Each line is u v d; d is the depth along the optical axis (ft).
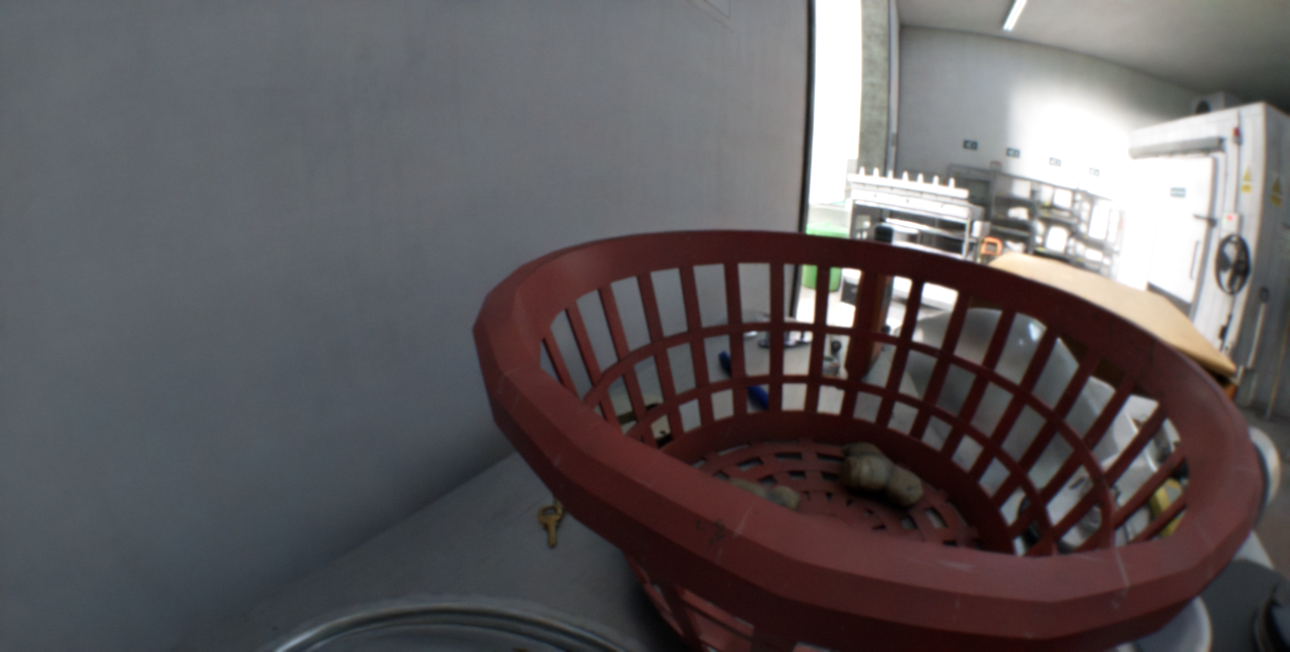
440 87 0.805
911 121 17.984
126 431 0.378
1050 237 15.508
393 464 0.888
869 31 10.004
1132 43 8.498
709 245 1.101
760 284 2.867
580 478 0.237
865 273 1.112
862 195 6.960
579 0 1.055
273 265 0.603
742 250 1.132
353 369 0.778
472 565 0.721
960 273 0.960
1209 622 0.205
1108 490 0.423
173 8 0.309
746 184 2.338
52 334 0.252
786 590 0.165
